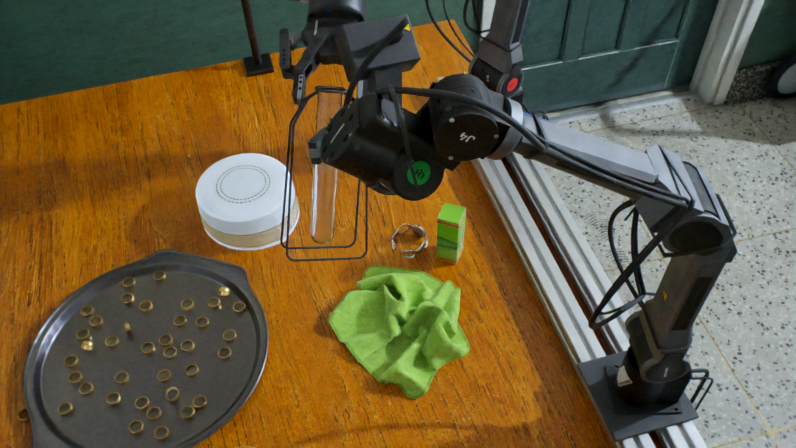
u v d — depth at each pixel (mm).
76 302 1264
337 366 1182
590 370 1112
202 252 1340
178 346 1214
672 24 2653
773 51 2713
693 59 2793
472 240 1339
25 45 1995
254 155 1387
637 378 1015
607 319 911
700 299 873
